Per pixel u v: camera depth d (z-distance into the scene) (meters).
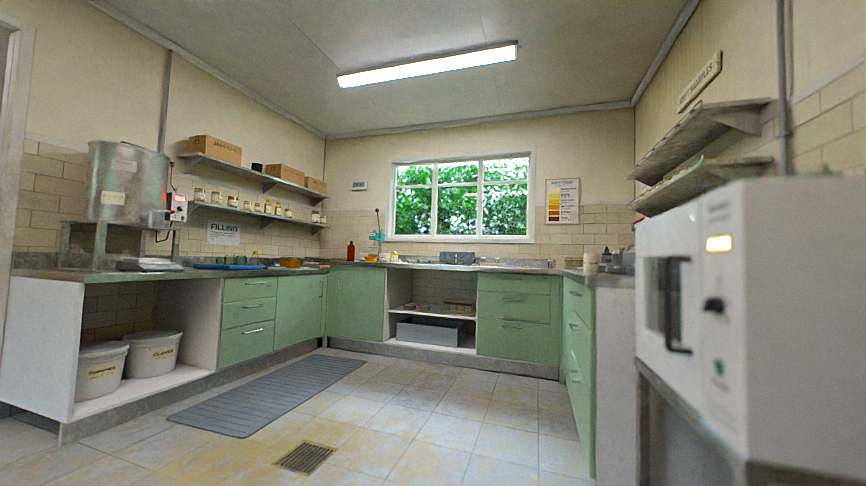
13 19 1.608
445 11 1.913
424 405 1.900
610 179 2.902
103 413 1.518
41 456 1.318
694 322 0.650
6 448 1.363
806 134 1.019
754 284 0.495
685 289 0.692
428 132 3.526
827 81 0.945
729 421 0.527
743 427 0.492
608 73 2.472
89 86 1.889
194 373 1.954
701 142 1.571
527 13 1.907
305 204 3.647
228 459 1.340
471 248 3.279
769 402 0.480
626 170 2.864
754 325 0.491
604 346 1.109
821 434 0.459
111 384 1.644
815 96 0.988
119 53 2.021
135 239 2.112
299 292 2.691
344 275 2.992
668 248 0.785
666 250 0.797
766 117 1.196
